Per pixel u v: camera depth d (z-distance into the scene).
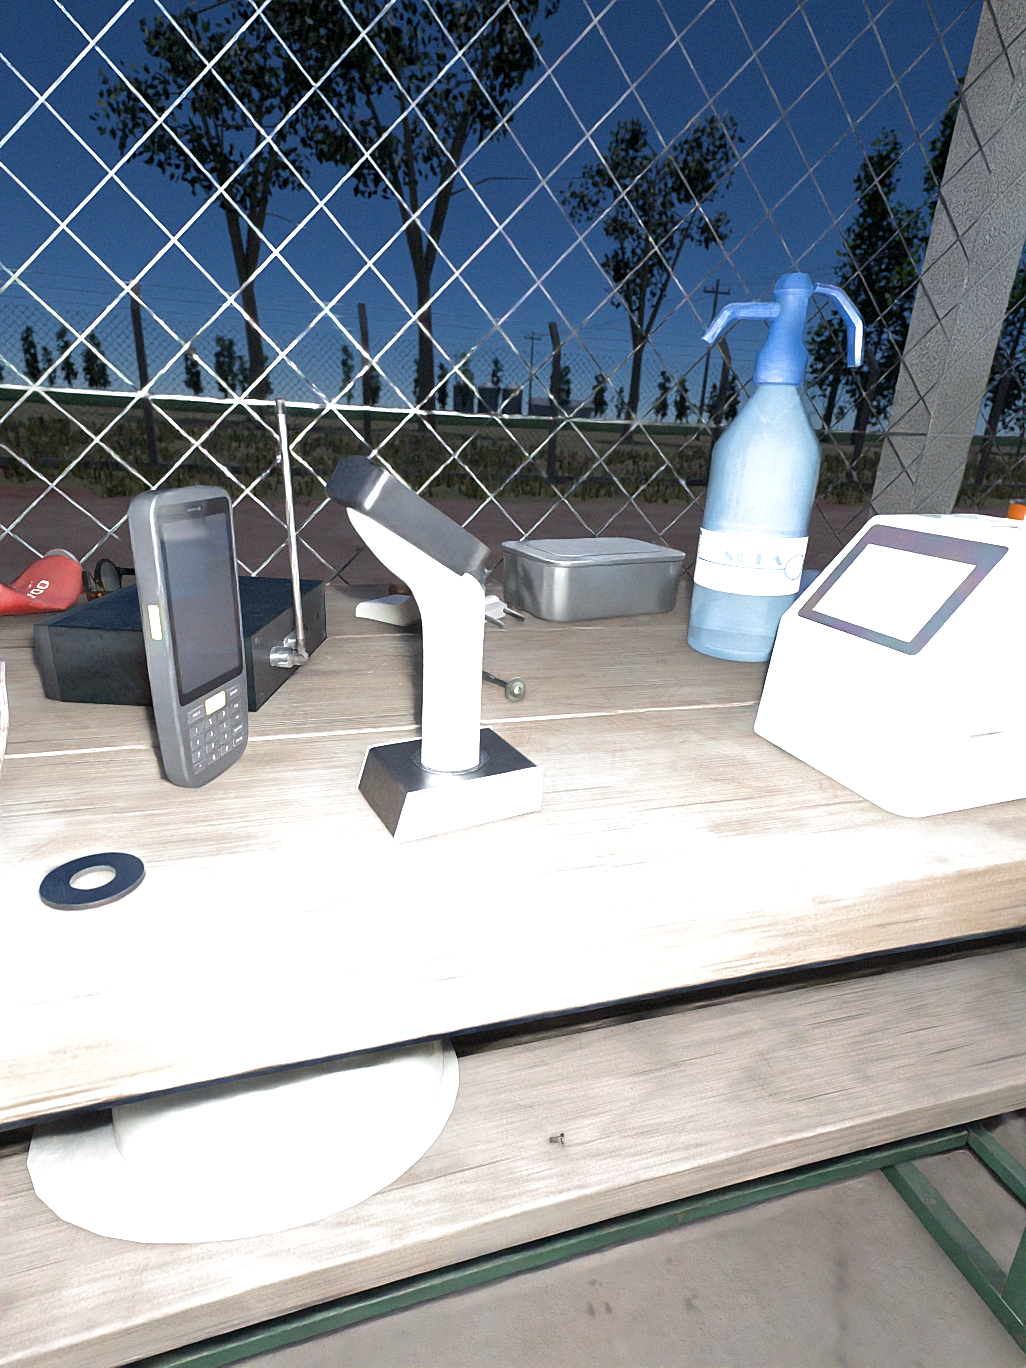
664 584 0.828
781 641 0.497
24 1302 0.460
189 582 0.383
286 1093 0.493
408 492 0.319
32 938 0.298
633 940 0.330
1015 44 1.052
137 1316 0.455
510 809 0.396
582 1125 0.583
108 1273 0.475
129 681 0.515
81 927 0.305
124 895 0.323
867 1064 0.654
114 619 0.523
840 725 0.455
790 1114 0.603
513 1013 0.324
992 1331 0.875
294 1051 0.297
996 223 1.119
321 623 0.674
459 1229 0.509
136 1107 0.506
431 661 0.376
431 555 0.339
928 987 0.748
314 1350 0.820
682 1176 0.559
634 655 0.691
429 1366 0.811
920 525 0.458
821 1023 0.695
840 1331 0.863
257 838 0.371
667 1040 0.666
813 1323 0.868
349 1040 0.303
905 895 0.372
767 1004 0.714
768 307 0.617
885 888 0.366
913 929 0.383
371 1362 0.812
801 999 0.722
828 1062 0.653
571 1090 0.612
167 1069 0.283
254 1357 0.813
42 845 0.358
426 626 0.372
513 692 0.557
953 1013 0.717
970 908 0.390
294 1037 0.295
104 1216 0.500
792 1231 0.961
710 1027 0.683
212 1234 0.493
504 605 0.792
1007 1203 1.015
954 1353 0.852
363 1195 0.521
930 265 1.191
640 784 0.446
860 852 0.386
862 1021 0.700
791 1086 0.628
